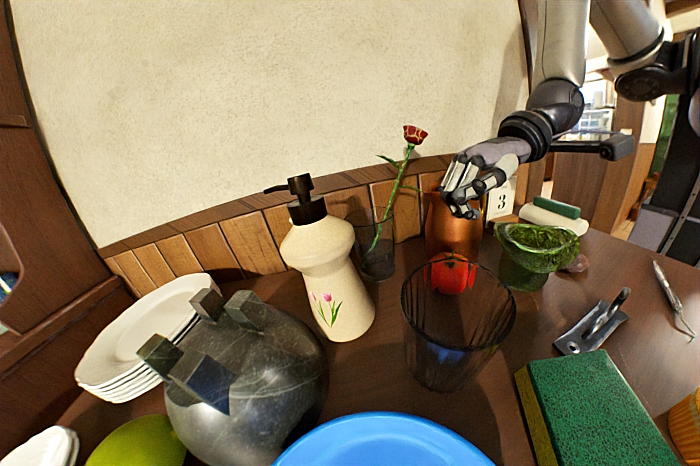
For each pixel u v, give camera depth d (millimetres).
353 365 130
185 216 228
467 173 138
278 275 287
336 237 120
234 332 100
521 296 150
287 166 249
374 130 256
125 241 204
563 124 109
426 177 296
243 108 202
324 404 98
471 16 198
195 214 231
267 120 217
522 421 58
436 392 96
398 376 114
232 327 104
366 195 287
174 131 182
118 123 142
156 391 85
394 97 241
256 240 274
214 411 51
